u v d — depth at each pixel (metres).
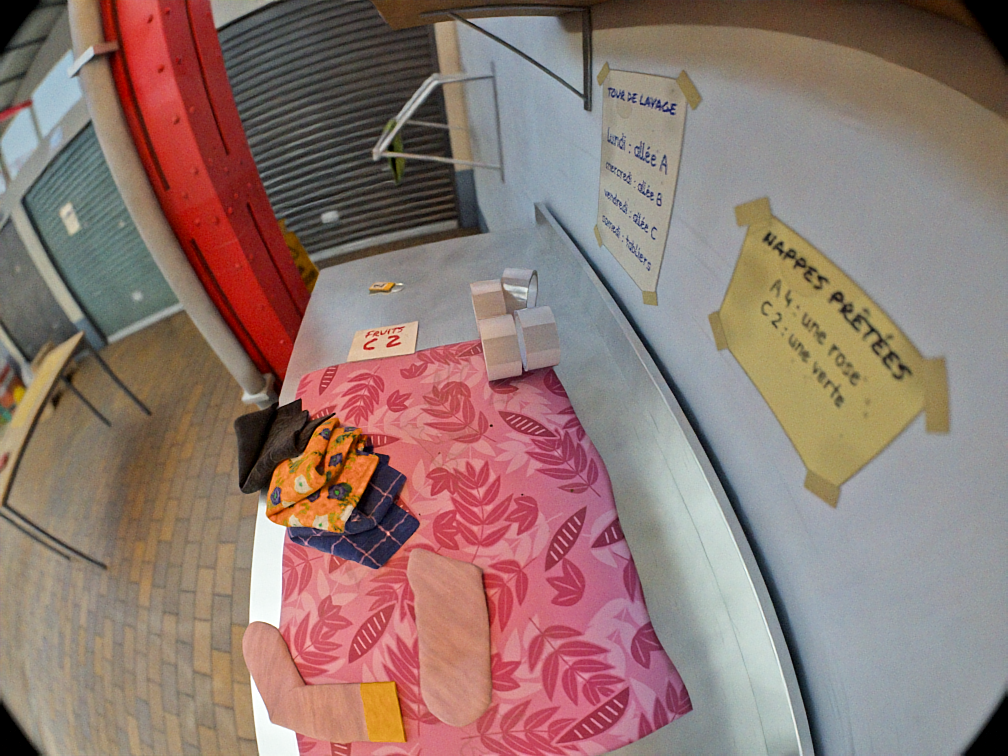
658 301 0.450
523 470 0.454
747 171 0.229
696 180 0.301
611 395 0.522
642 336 0.521
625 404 0.509
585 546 0.381
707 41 0.195
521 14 0.410
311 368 0.612
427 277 0.769
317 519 0.363
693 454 0.371
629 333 0.505
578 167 0.595
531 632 0.322
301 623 0.326
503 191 1.432
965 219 0.061
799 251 0.202
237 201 0.779
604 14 0.313
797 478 0.241
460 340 0.624
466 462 0.468
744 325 0.291
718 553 0.326
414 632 0.326
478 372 0.571
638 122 0.360
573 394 0.529
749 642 0.254
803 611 0.215
